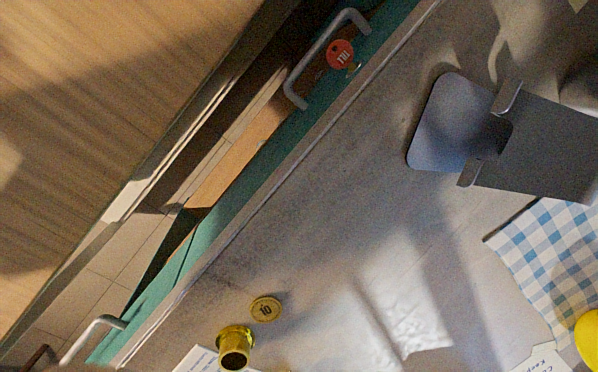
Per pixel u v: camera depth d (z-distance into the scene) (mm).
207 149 1086
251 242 208
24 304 320
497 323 278
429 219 223
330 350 260
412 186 210
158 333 226
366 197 208
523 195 227
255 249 211
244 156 1004
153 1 237
